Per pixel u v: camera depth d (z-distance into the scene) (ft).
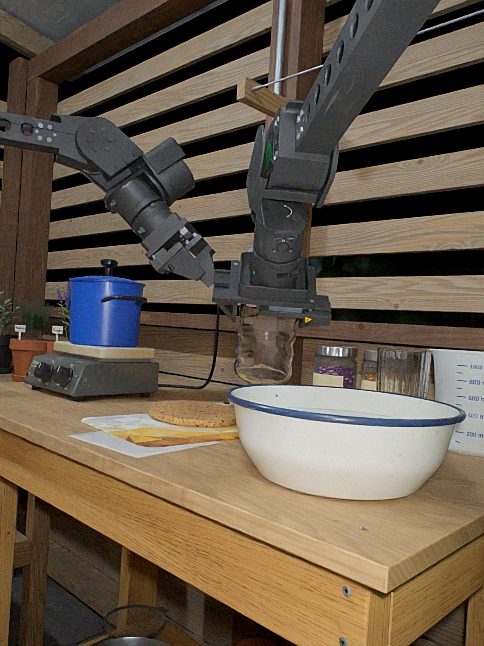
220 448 2.256
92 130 2.280
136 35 5.804
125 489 2.074
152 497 1.958
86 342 3.458
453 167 3.464
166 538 1.894
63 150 2.290
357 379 3.877
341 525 1.453
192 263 2.242
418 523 1.507
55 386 3.315
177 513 1.860
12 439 2.764
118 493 2.105
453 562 1.727
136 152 2.356
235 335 4.733
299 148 1.606
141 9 5.428
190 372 5.119
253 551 1.616
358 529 1.431
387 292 3.745
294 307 2.126
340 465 1.582
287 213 1.933
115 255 6.078
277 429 1.647
